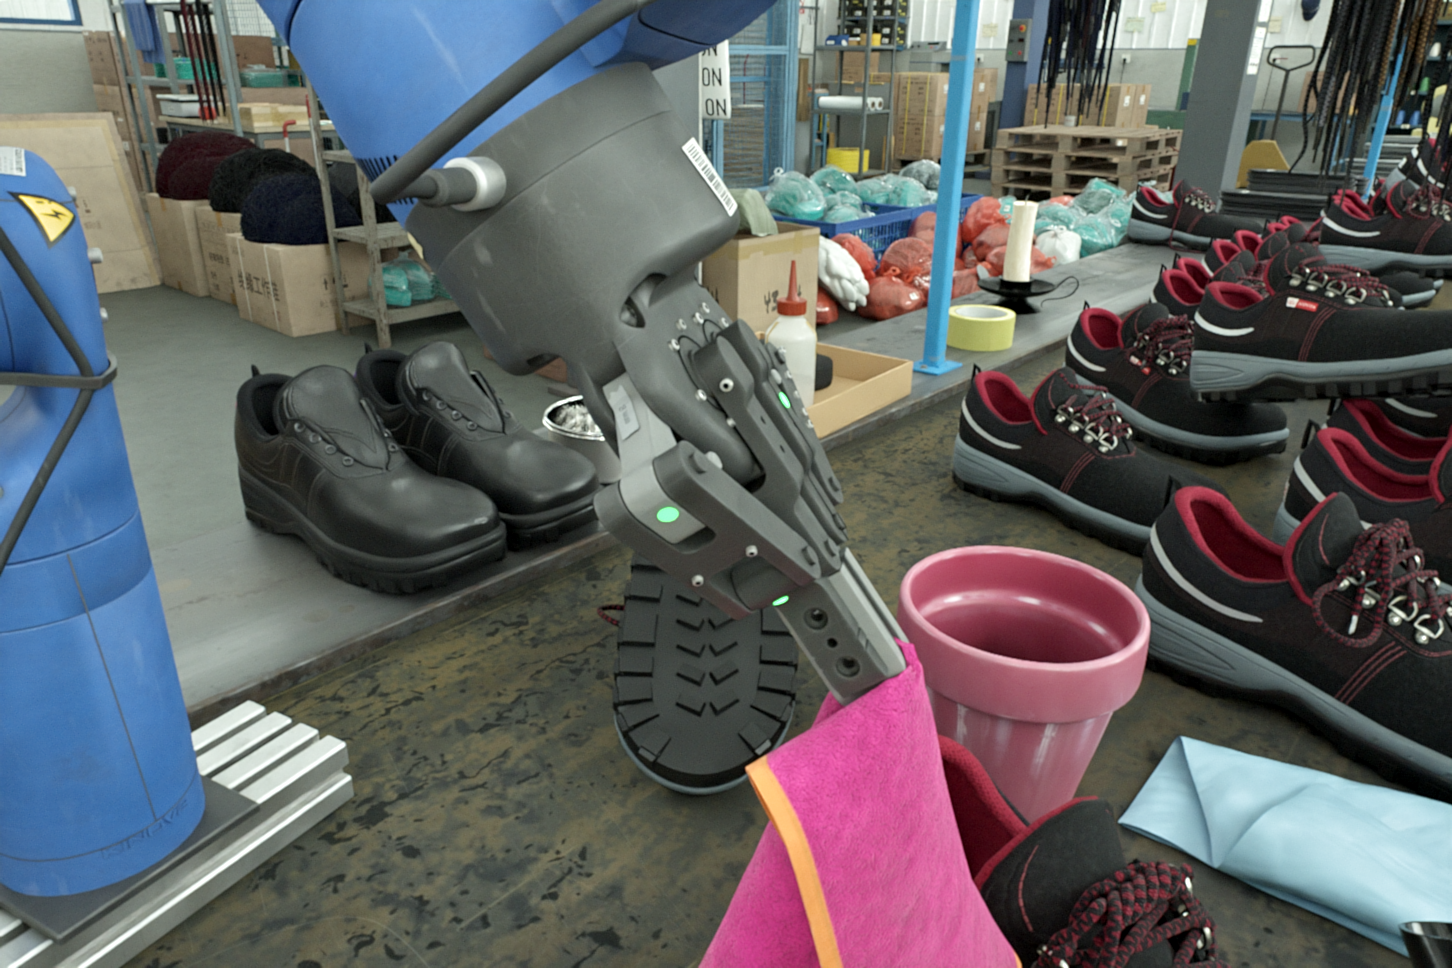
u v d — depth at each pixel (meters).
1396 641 0.641
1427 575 0.661
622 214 0.236
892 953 0.292
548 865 0.575
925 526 0.992
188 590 0.862
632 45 0.232
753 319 3.789
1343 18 1.045
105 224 5.265
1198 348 1.092
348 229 4.410
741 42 13.295
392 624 0.791
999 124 10.278
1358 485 0.842
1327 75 1.068
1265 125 11.158
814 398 1.345
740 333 0.278
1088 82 1.221
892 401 1.344
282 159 4.949
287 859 0.579
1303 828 0.558
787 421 0.282
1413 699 0.635
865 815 0.275
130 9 5.975
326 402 0.902
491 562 0.914
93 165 5.235
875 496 1.058
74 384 0.420
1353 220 1.612
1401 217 1.567
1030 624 0.665
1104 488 0.953
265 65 8.148
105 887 0.498
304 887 0.560
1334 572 0.657
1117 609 0.619
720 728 0.602
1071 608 0.652
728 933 0.308
